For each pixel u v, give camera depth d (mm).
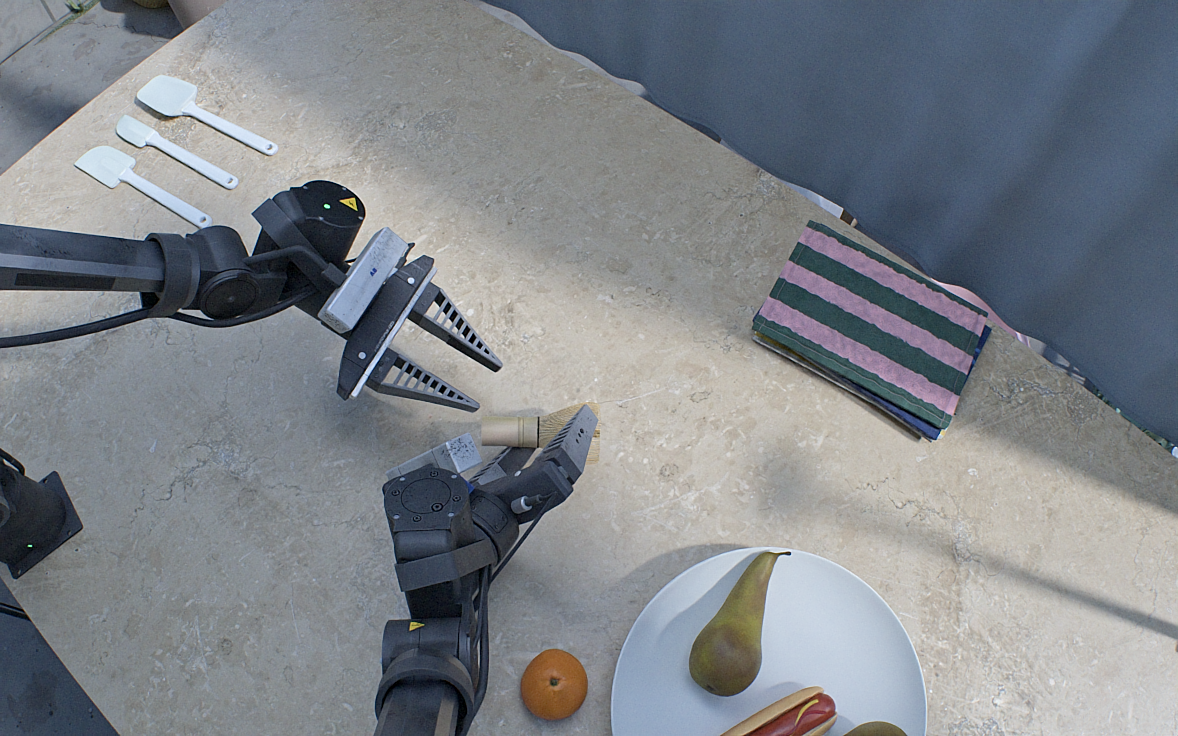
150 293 572
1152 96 542
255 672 655
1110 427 783
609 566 709
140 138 912
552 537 720
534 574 704
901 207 826
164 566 693
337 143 923
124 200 883
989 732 644
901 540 725
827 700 625
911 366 774
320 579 695
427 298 677
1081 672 667
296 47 1002
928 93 694
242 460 743
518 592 697
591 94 967
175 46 1007
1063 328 792
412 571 480
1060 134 625
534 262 852
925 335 791
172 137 928
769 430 772
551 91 968
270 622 675
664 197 896
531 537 719
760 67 806
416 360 796
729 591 683
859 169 836
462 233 867
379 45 1003
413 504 508
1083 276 717
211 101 956
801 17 720
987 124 676
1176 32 491
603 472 749
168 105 934
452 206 883
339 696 650
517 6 1017
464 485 523
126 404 764
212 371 784
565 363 799
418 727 394
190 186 892
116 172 890
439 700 422
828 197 899
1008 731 644
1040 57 589
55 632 657
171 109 928
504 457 694
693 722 642
